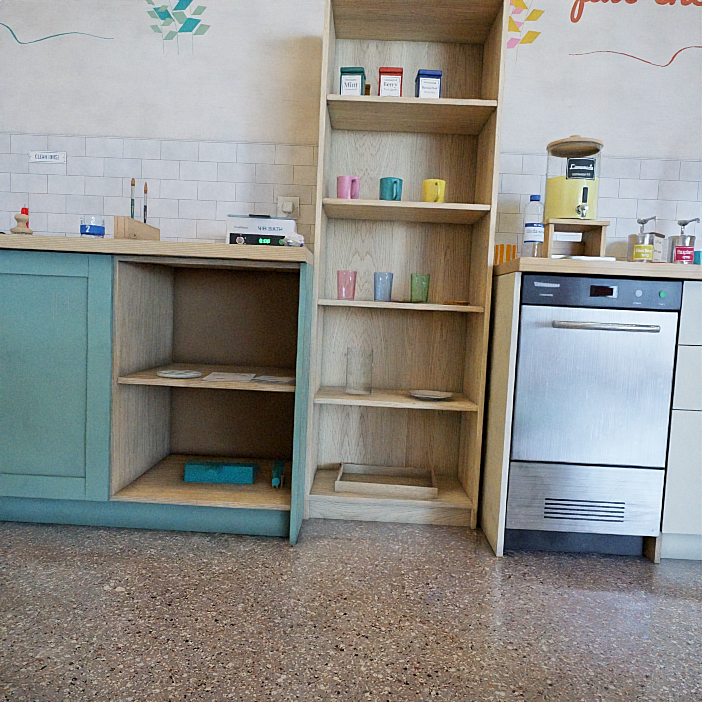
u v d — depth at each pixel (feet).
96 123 7.412
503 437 5.730
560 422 5.647
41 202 7.476
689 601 5.031
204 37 7.300
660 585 5.312
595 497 5.702
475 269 6.983
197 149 7.373
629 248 6.355
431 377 7.451
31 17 7.343
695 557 5.924
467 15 6.483
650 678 3.916
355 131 7.263
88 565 5.179
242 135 7.371
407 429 7.507
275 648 4.059
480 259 6.703
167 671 3.752
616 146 7.250
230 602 4.654
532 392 5.635
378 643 4.178
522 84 7.230
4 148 7.441
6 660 3.788
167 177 7.408
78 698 3.462
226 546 5.720
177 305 7.479
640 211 7.271
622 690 3.775
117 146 7.399
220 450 7.596
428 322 7.403
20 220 6.026
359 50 7.194
